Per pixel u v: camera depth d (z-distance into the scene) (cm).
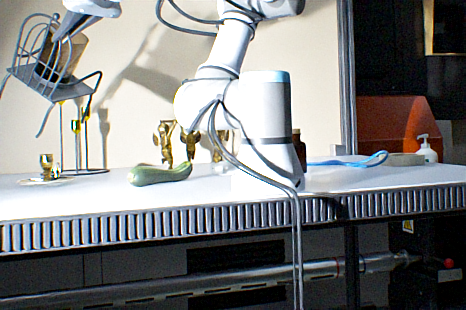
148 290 178.6
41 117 159.4
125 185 117.8
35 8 159.5
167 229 86.2
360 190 100.6
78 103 162.7
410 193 100.5
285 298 238.6
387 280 254.7
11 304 166.3
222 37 112.8
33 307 167.7
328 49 189.4
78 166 162.4
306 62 186.7
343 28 187.0
